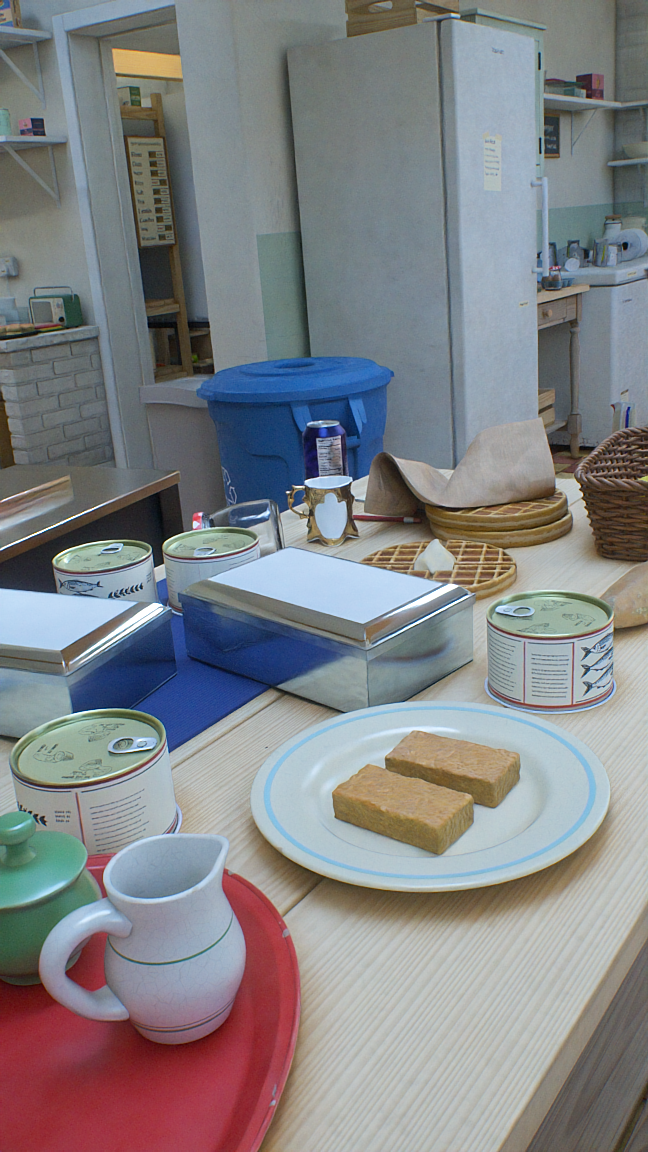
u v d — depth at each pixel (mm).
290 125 3637
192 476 4104
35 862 556
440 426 3619
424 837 644
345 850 632
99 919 486
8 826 549
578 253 5069
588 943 566
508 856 612
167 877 539
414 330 3562
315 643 844
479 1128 457
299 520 1411
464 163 3321
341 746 760
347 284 3657
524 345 3855
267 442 3016
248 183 3500
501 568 1120
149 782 668
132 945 493
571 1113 592
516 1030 510
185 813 723
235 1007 537
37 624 877
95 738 707
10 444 5134
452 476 1304
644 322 5084
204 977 495
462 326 3457
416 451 3705
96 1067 505
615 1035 647
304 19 3629
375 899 616
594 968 547
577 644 807
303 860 619
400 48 3284
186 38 3457
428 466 1405
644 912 592
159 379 5227
